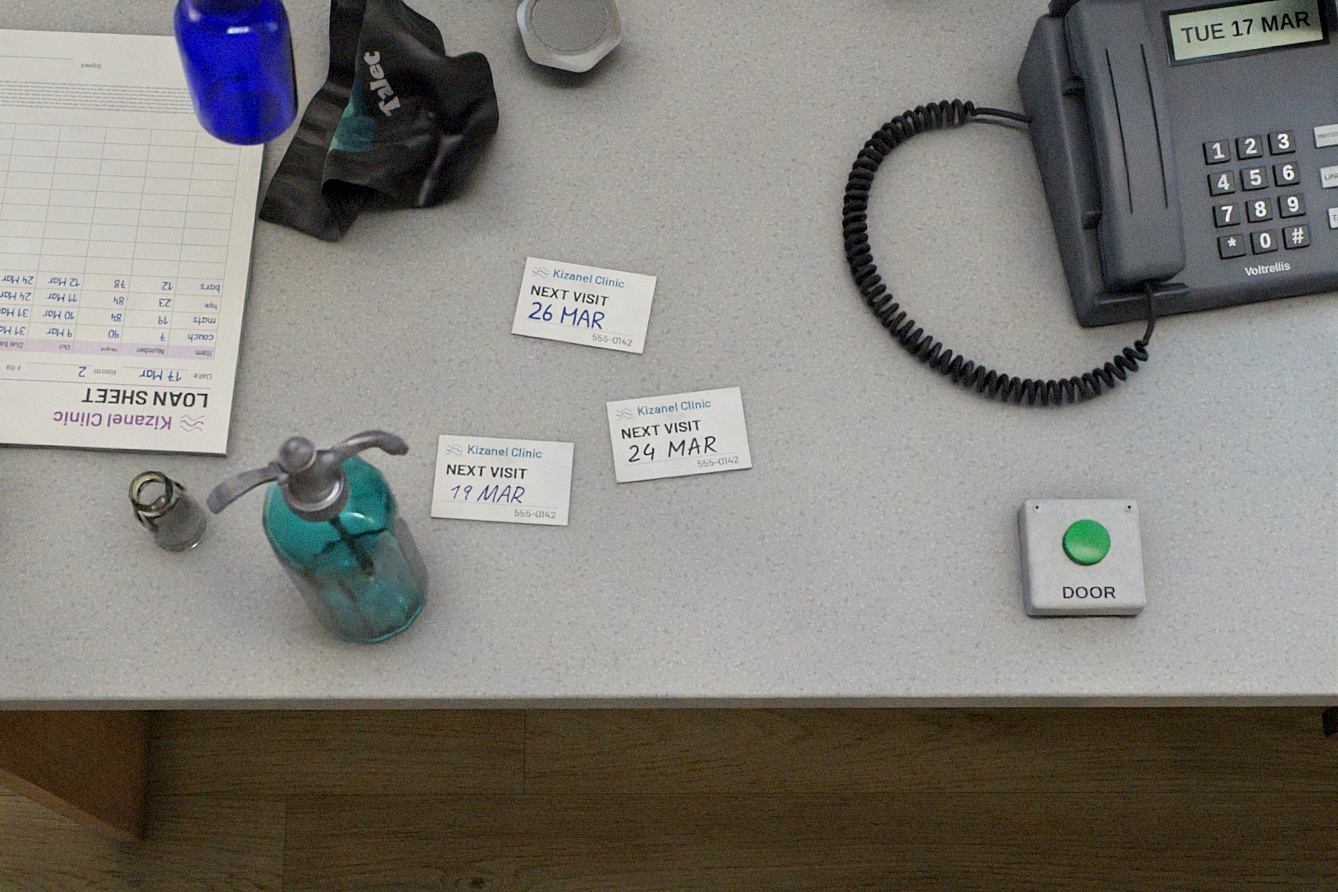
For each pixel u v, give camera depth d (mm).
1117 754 1720
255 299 1041
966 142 1071
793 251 1050
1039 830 1699
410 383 1026
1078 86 1000
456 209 1058
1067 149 1013
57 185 1055
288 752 1721
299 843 1696
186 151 1061
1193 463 1012
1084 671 978
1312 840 1696
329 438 1017
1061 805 1706
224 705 989
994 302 1041
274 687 975
